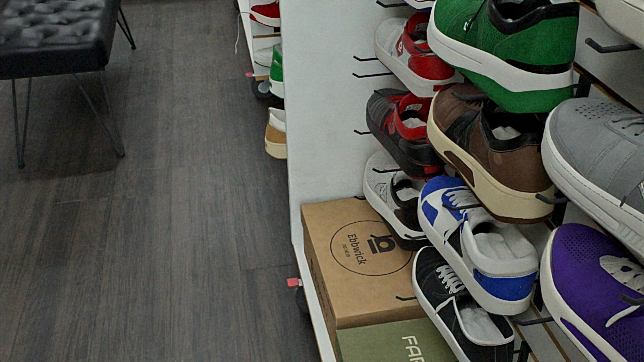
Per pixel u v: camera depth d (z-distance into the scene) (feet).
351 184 4.979
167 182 6.821
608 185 1.717
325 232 4.582
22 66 6.318
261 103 8.323
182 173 6.963
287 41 4.238
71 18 6.873
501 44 2.309
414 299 4.014
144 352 4.892
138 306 5.299
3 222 6.271
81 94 8.602
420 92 3.492
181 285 5.502
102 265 5.728
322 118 4.608
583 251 2.172
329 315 4.222
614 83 2.344
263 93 8.385
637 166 1.636
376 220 4.692
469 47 2.544
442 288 3.433
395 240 4.069
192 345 4.945
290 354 4.860
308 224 4.663
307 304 4.698
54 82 8.926
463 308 3.588
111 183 6.817
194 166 7.078
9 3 7.220
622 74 2.292
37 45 6.283
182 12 11.262
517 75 2.267
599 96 2.444
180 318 5.182
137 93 8.608
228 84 8.808
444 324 3.358
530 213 2.529
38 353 4.896
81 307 5.297
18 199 6.592
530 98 2.259
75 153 7.336
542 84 2.229
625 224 1.675
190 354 4.871
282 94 4.617
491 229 3.212
